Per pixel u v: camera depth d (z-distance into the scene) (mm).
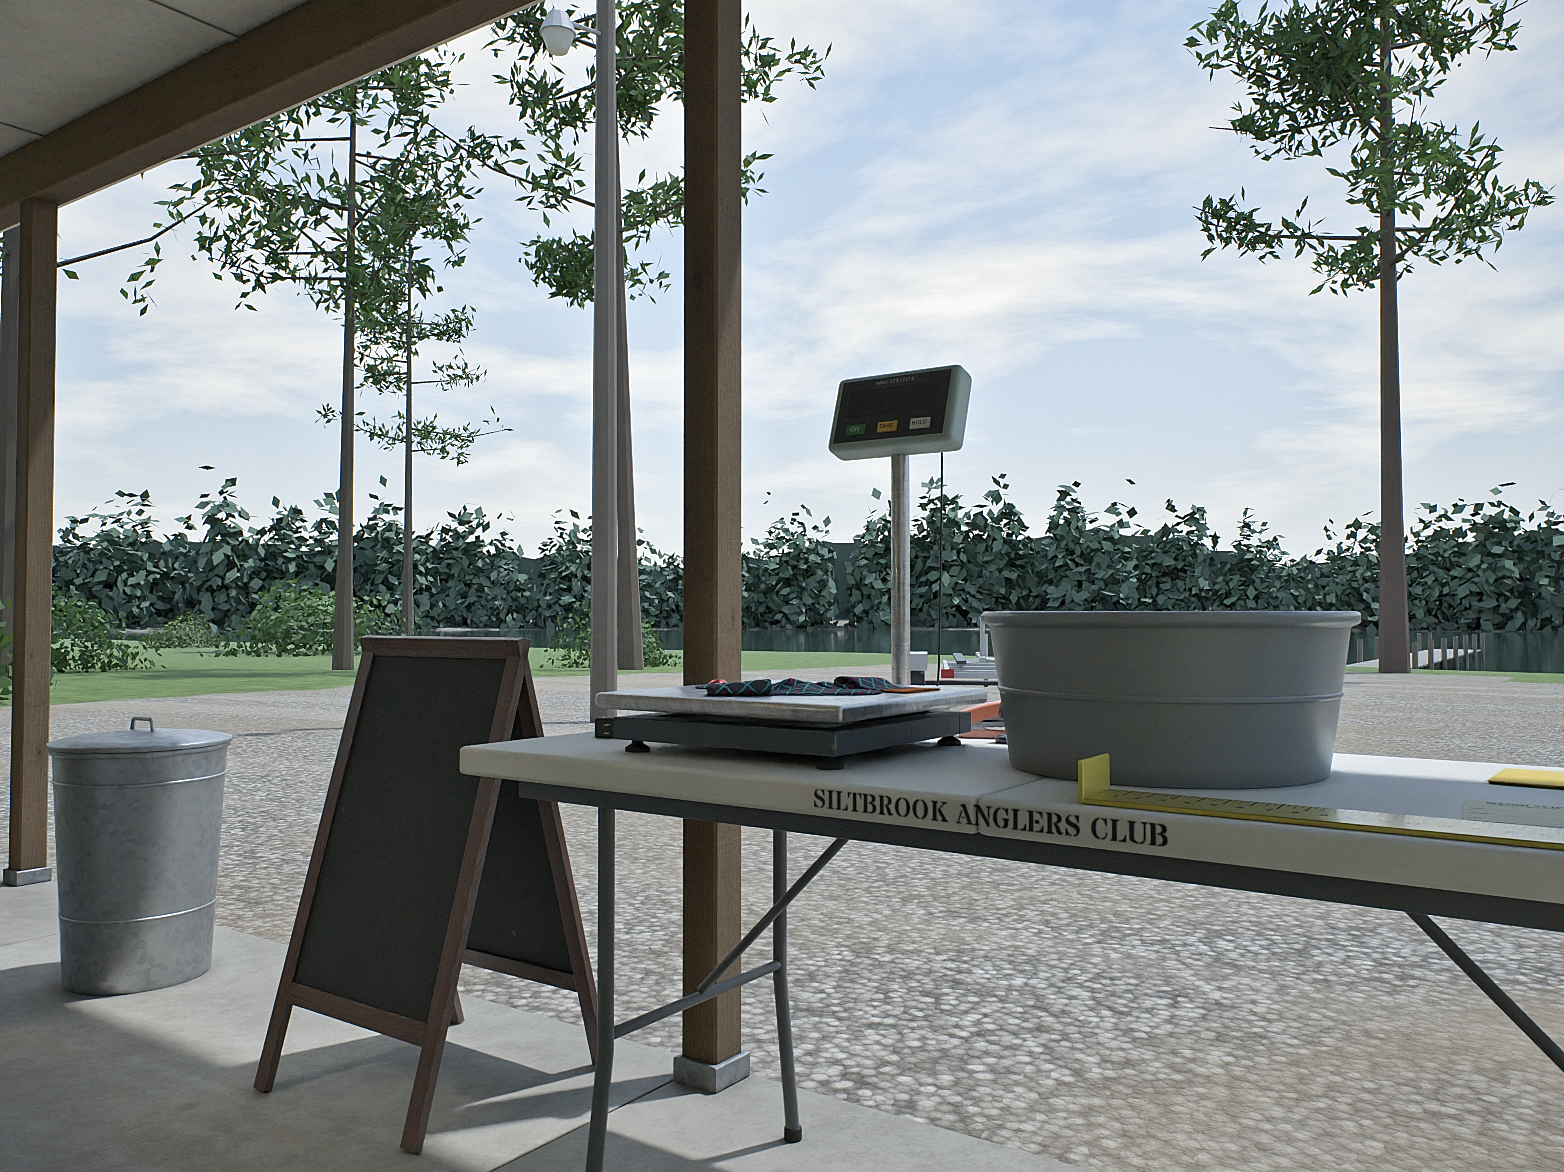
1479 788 1327
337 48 3105
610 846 1719
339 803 2445
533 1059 2481
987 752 1672
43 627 4164
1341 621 1340
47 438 4186
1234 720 1309
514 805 2391
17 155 4204
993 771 1470
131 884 2913
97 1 3200
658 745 1765
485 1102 2263
